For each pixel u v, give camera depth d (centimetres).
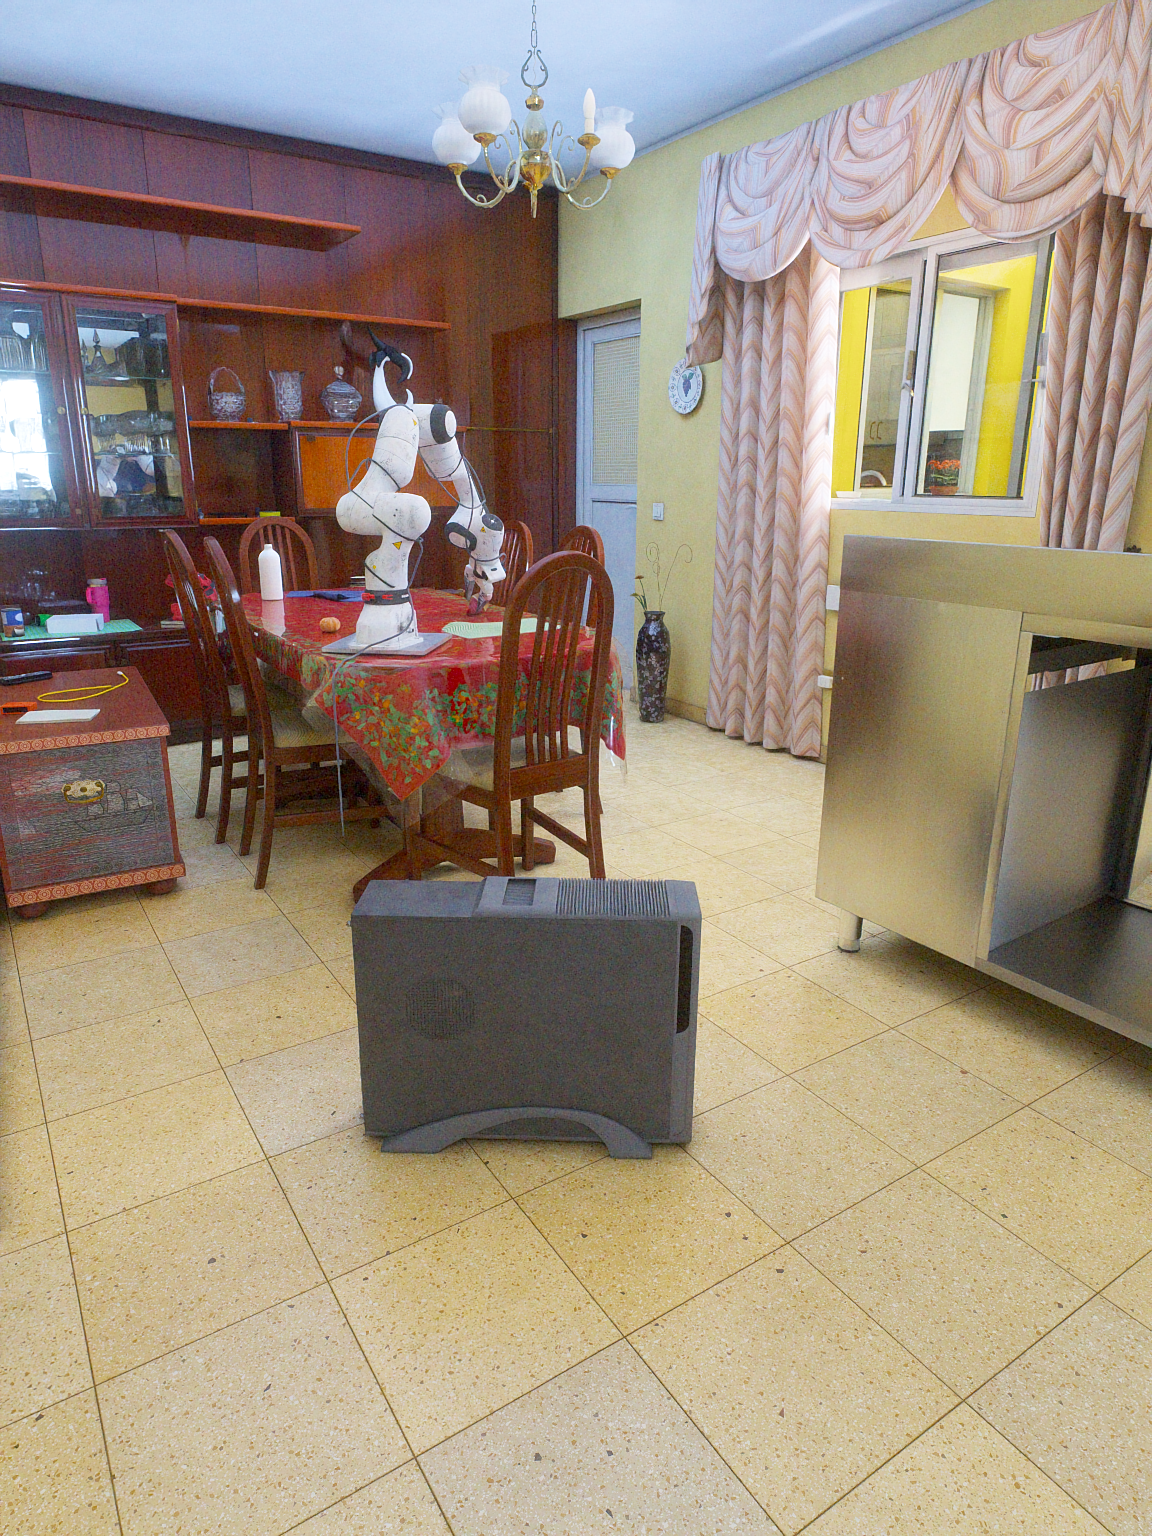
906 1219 163.1
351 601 350.6
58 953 251.7
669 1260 154.4
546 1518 116.2
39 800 261.7
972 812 211.5
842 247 339.6
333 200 461.6
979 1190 169.8
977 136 292.1
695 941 166.9
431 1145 178.1
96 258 415.5
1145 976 208.3
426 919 167.2
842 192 333.8
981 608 202.0
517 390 537.1
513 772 244.0
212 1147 179.7
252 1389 132.4
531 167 278.3
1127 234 279.9
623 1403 130.6
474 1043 173.9
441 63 364.4
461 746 245.1
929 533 358.5
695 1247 157.0
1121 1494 119.2
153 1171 173.5
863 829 237.1
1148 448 290.0
